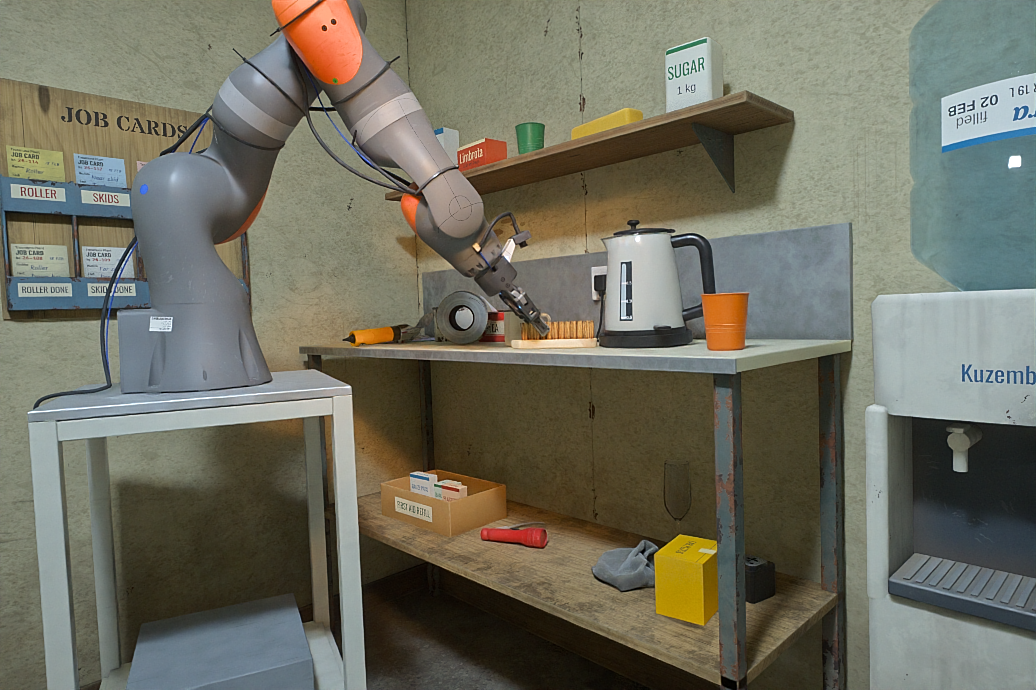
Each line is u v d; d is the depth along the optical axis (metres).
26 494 1.486
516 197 1.863
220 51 1.775
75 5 1.544
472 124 1.982
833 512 1.220
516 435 1.922
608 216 1.631
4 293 1.451
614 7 1.580
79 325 1.555
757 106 1.168
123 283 1.588
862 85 1.194
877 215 1.189
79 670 1.561
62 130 1.523
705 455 1.473
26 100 1.475
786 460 1.339
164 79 1.679
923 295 0.829
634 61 1.548
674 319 1.205
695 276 1.446
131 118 1.622
